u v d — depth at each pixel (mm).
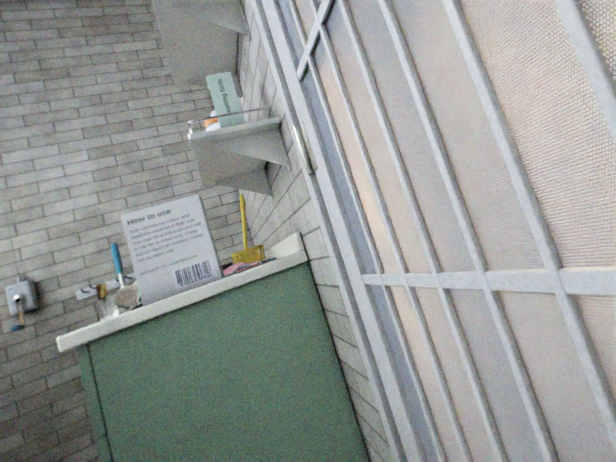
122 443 797
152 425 822
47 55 2281
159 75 2497
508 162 301
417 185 457
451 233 419
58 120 2219
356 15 491
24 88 2195
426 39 374
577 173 260
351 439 965
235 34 1146
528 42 269
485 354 416
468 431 495
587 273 261
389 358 679
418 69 397
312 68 659
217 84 949
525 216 313
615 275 243
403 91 434
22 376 1890
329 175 724
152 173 2336
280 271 1003
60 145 2191
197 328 898
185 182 2395
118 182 2255
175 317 887
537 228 291
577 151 256
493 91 305
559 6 231
